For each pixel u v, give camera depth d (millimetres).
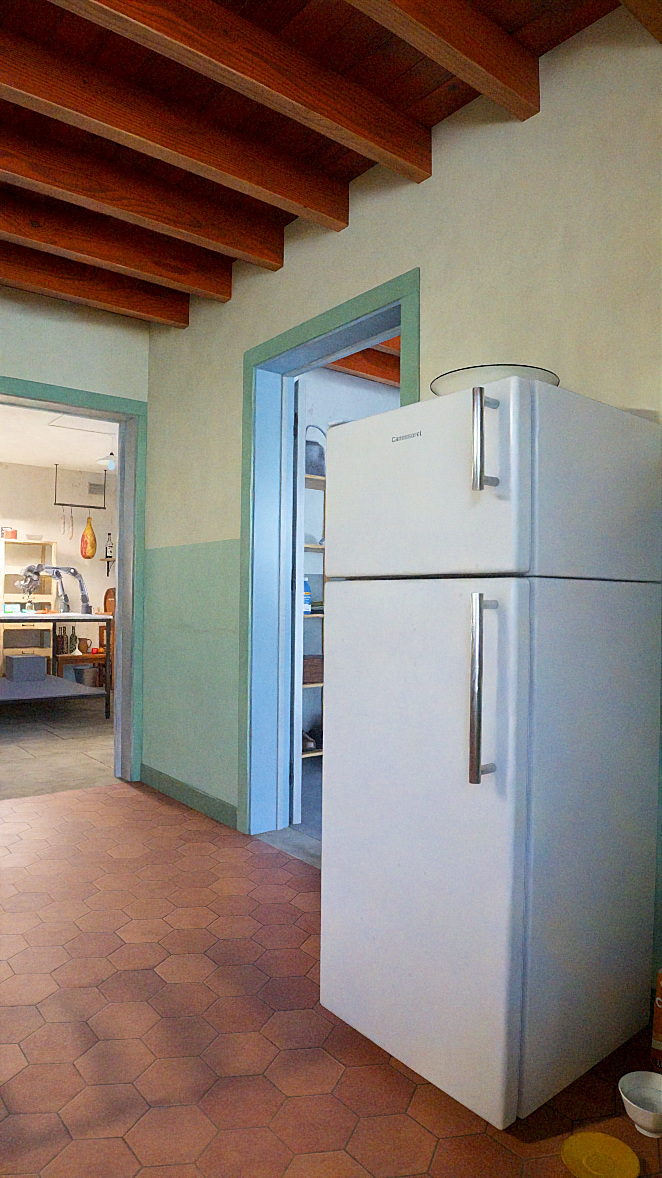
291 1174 1201
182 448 3624
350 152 2414
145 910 2286
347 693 1621
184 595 3576
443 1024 1371
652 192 1683
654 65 1671
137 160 2461
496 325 2061
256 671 3081
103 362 3818
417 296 2300
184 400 3619
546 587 1322
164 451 3790
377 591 1547
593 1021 1442
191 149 2193
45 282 3144
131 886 2478
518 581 1271
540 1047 1323
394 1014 1480
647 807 1573
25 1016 1662
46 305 3622
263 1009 1731
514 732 1264
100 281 3306
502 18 1800
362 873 1569
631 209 1727
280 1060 1529
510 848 1262
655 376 1681
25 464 7541
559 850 1353
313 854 2836
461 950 1341
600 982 1456
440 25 1680
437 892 1393
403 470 1490
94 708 6472
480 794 1314
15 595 7073
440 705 1397
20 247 3072
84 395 3740
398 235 2392
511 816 1263
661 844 1649
